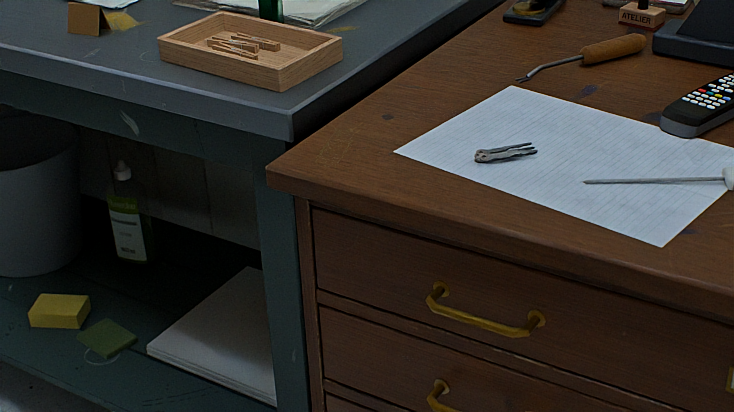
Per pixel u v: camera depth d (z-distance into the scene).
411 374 1.079
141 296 1.986
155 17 1.431
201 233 2.183
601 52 1.210
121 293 1.998
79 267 2.086
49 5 1.496
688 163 0.994
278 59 1.261
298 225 1.069
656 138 1.043
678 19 1.261
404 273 1.019
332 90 1.201
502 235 0.905
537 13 1.344
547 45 1.279
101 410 2.004
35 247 2.022
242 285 1.963
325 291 1.096
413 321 1.043
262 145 1.232
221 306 1.905
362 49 1.293
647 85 1.161
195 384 1.750
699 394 0.893
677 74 1.184
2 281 2.052
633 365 0.917
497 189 0.966
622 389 0.939
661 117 1.060
